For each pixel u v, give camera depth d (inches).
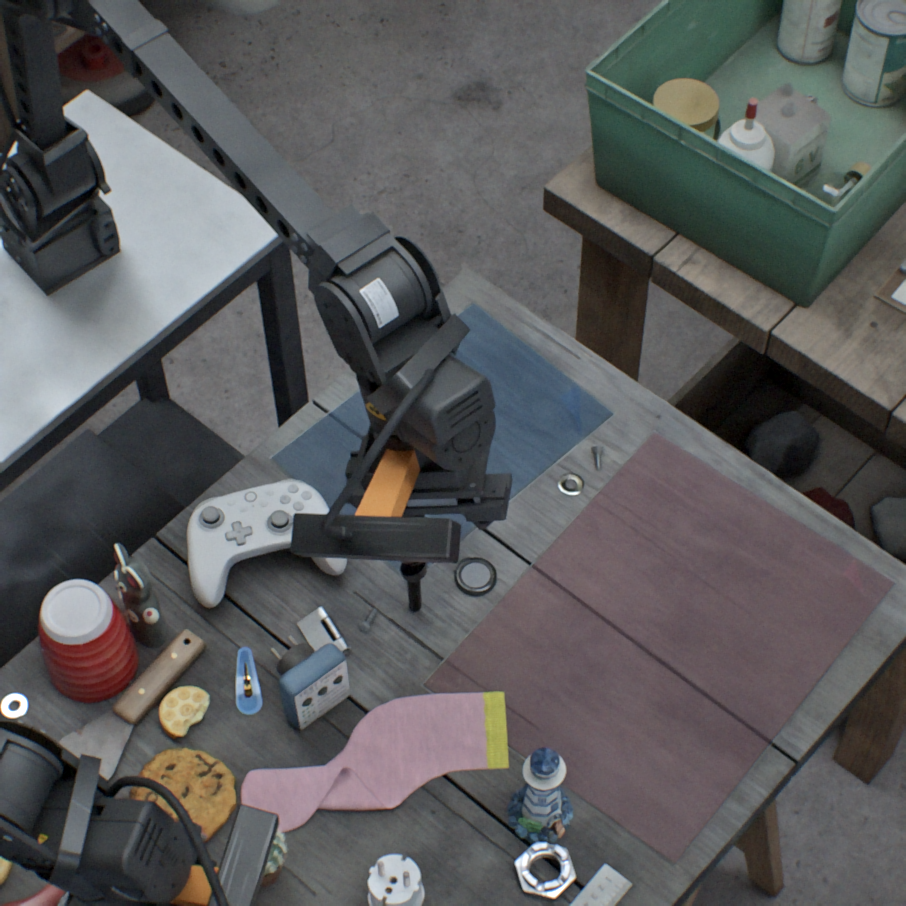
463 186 120.88
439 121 124.28
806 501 70.21
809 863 94.00
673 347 113.11
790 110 74.90
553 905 61.24
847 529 69.47
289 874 62.00
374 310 52.26
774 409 102.03
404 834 62.78
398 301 52.62
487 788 63.71
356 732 64.90
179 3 131.48
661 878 61.72
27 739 50.66
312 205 53.94
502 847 62.46
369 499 54.49
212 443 98.97
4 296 76.63
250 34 129.47
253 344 113.70
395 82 126.47
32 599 89.01
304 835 62.80
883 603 67.62
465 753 64.38
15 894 61.65
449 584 68.38
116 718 65.06
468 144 123.02
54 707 65.68
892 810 95.58
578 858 62.18
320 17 130.33
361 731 64.92
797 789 96.38
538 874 61.88
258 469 71.41
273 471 71.35
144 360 75.89
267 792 63.34
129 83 122.90
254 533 67.45
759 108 75.43
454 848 62.46
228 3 129.59
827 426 101.33
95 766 50.55
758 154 72.51
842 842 94.62
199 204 79.36
